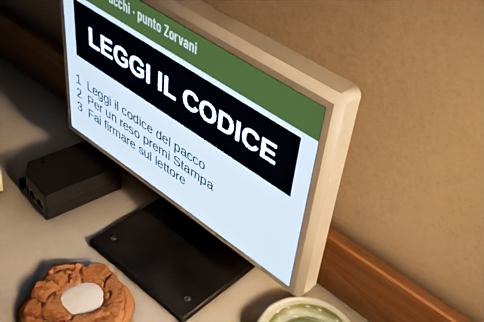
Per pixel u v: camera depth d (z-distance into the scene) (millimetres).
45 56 944
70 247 768
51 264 748
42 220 794
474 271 637
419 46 579
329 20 628
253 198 623
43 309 681
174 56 615
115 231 780
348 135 546
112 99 708
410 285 680
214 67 586
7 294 715
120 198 831
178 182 691
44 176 794
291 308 714
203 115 621
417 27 573
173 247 770
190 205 693
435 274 668
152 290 724
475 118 572
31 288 723
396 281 683
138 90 671
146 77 654
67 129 918
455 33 553
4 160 862
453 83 572
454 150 597
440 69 575
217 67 583
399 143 632
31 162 810
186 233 777
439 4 552
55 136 905
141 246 767
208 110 614
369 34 606
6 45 1001
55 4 909
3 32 991
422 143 616
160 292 723
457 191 613
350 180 690
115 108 711
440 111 591
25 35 955
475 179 596
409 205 654
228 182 637
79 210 810
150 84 654
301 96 533
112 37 664
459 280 652
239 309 726
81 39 700
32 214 799
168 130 666
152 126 681
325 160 547
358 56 623
